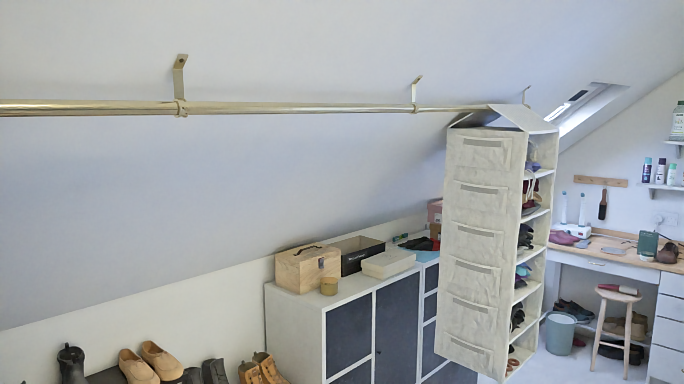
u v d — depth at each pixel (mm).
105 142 864
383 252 2330
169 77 796
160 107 759
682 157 3084
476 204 1664
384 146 1601
